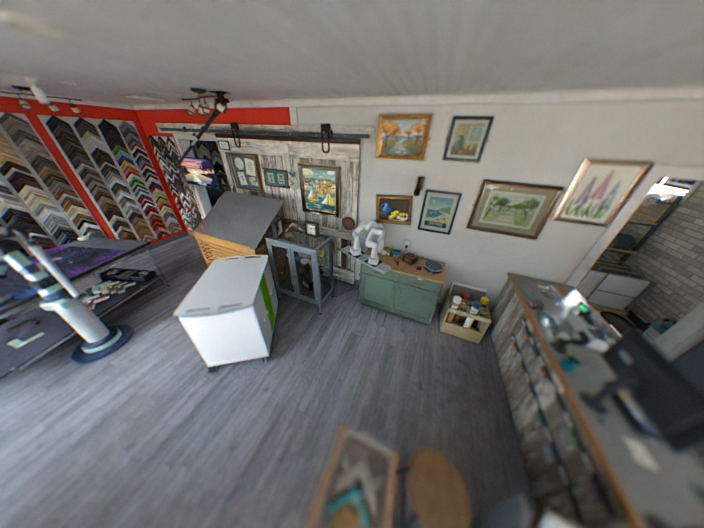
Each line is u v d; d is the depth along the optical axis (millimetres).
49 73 1661
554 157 1794
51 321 2306
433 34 839
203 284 1987
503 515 881
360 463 1050
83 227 3328
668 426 905
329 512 914
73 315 2027
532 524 798
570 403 1251
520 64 1103
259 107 2661
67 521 1282
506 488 1467
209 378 2056
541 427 1431
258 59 1177
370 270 2630
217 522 1298
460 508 997
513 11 664
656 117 1486
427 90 1755
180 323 2634
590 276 2984
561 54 962
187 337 2458
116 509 1329
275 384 2028
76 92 2516
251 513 1333
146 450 1579
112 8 734
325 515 932
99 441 1615
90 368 2103
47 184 2927
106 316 2692
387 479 1038
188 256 4055
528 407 1605
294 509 1353
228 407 1844
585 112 1606
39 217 2928
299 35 877
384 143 2261
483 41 870
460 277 2665
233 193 3156
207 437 1658
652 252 2868
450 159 2083
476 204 2177
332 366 2206
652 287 2731
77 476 1449
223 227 2820
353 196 2675
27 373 2040
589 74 1218
